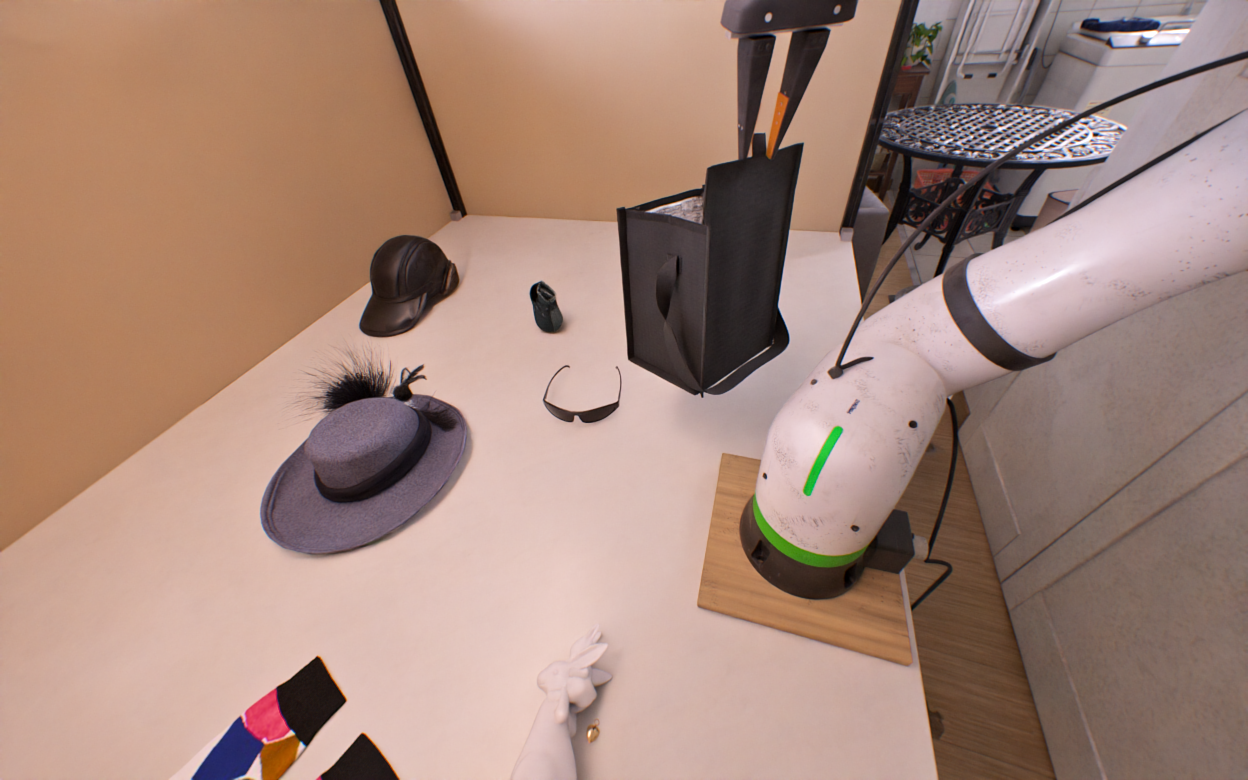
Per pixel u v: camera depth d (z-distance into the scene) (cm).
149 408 81.3
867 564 51.1
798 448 39.1
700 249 49.6
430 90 128.8
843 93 101.1
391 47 119.4
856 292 99.5
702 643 50.0
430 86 128.0
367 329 102.5
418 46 121.5
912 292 47.7
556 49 112.1
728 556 55.6
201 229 84.9
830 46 96.2
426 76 126.4
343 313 111.3
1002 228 199.7
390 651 52.0
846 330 89.6
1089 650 88.9
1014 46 246.5
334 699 48.4
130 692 51.1
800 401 42.8
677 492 64.8
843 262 109.7
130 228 75.4
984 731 98.2
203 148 83.4
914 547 49.8
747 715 44.8
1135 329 90.6
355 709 48.0
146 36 73.9
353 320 108.4
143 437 81.0
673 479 66.5
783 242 59.3
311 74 100.4
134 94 73.6
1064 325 36.6
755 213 52.3
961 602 117.8
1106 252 32.9
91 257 71.5
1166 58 198.8
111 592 60.5
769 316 65.3
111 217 73.0
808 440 38.5
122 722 48.9
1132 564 82.7
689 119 114.0
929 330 43.7
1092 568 91.4
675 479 66.5
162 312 81.1
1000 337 39.3
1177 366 80.3
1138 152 99.3
